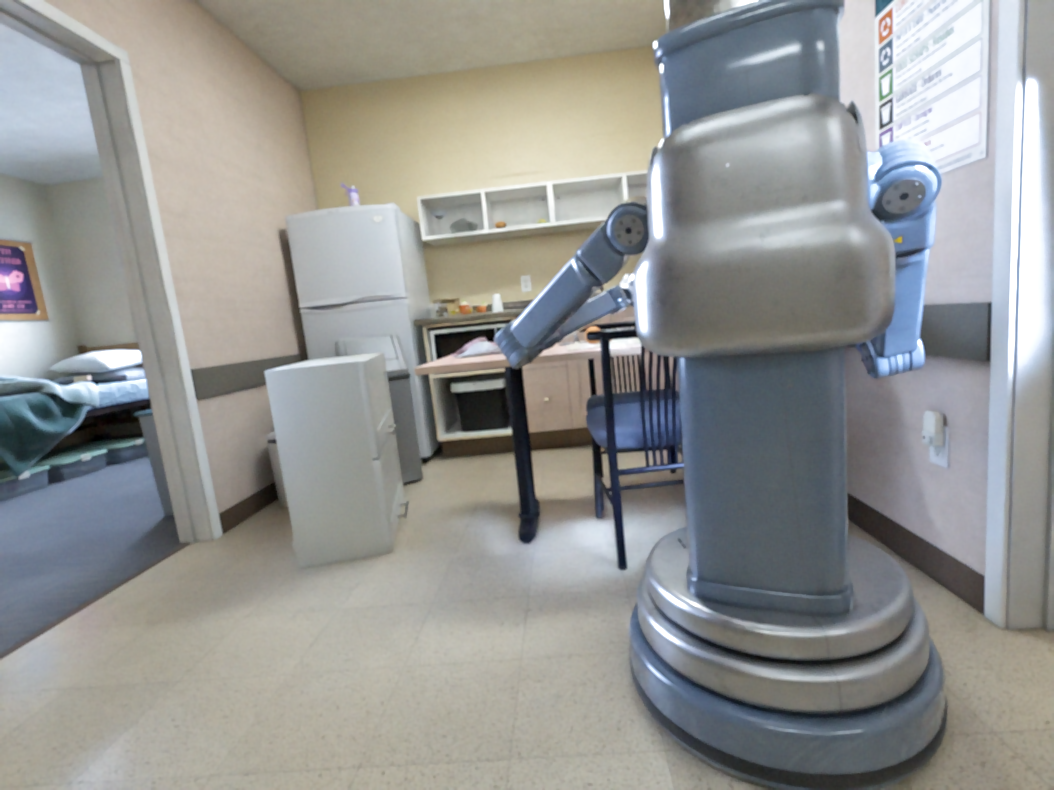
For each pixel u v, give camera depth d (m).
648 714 1.106
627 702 1.146
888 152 0.966
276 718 1.206
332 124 3.705
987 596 1.292
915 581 1.497
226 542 2.348
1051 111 1.084
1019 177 1.111
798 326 0.809
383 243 3.153
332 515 1.997
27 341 4.737
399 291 3.199
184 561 2.180
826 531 0.908
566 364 3.299
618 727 1.080
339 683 1.307
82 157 4.464
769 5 0.798
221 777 1.055
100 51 2.026
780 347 0.839
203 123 2.601
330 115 3.697
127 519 2.838
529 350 1.433
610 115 3.622
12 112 3.571
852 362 1.827
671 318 0.887
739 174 0.817
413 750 1.074
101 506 3.149
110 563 2.240
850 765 0.863
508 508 2.418
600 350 1.631
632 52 3.557
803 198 0.788
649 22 3.251
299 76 3.478
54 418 3.799
